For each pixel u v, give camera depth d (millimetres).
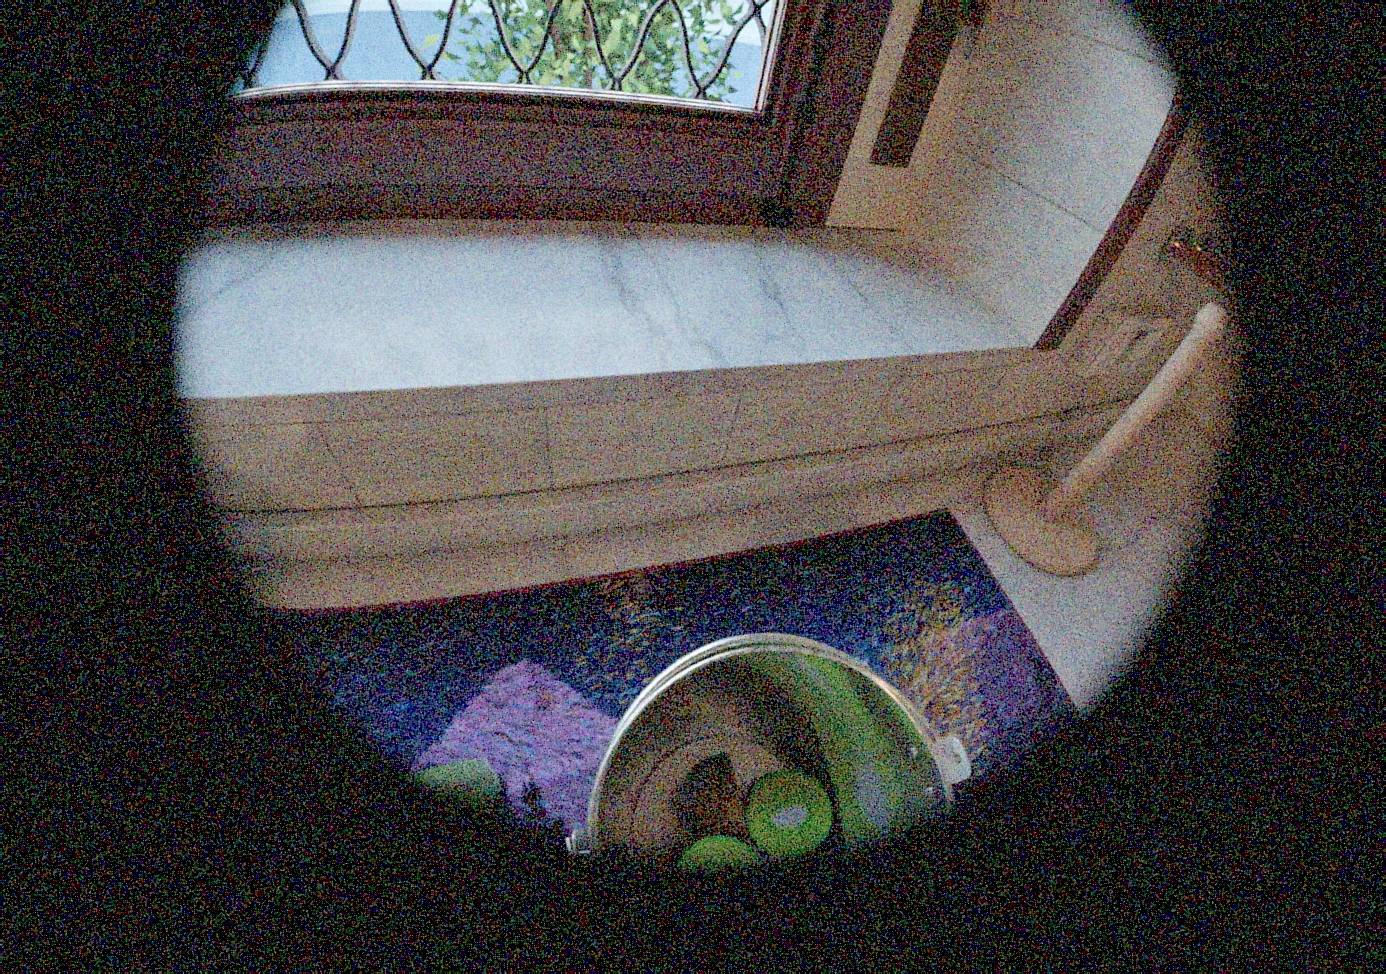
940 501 495
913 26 462
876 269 528
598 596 364
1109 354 466
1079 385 547
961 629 382
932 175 572
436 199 449
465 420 312
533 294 384
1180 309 516
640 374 331
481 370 307
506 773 257
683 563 398
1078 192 396
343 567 338
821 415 423
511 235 456
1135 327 448
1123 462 587
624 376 327
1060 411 578
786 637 228
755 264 489
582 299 389
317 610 306
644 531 417
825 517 459
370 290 353
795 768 278
